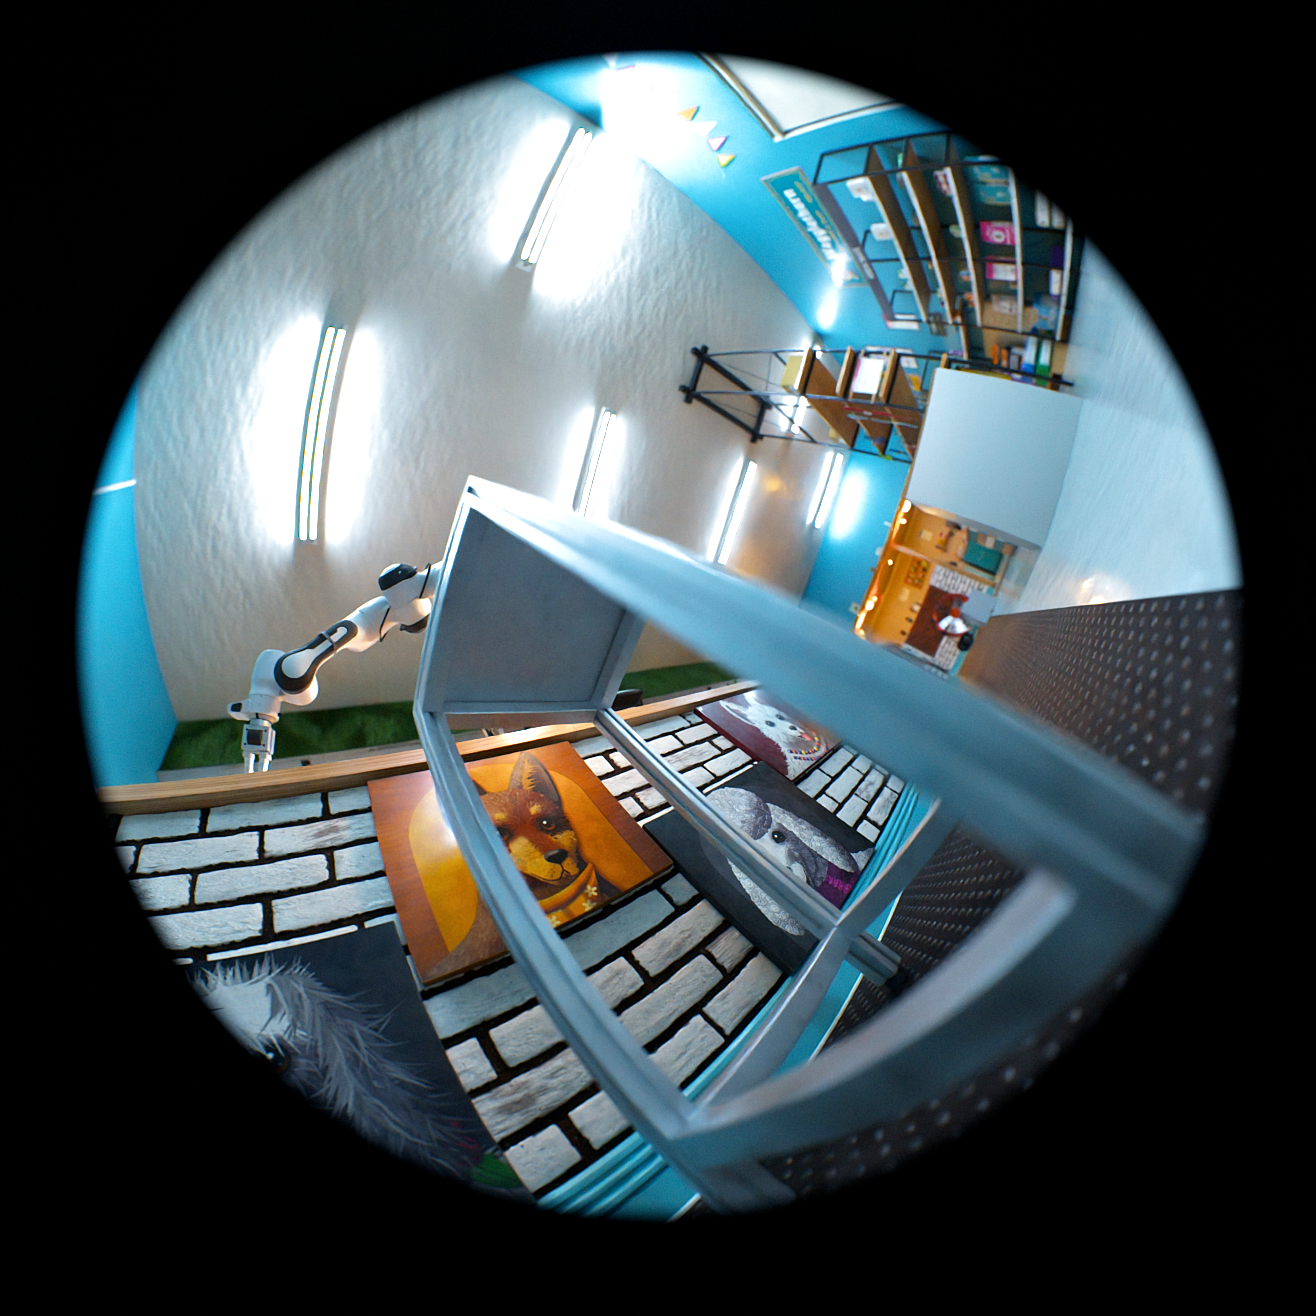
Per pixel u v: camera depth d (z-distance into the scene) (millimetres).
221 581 1566
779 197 1982
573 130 1400
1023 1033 55
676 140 1552
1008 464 1253
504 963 428
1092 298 696
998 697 960
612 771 940
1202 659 120
